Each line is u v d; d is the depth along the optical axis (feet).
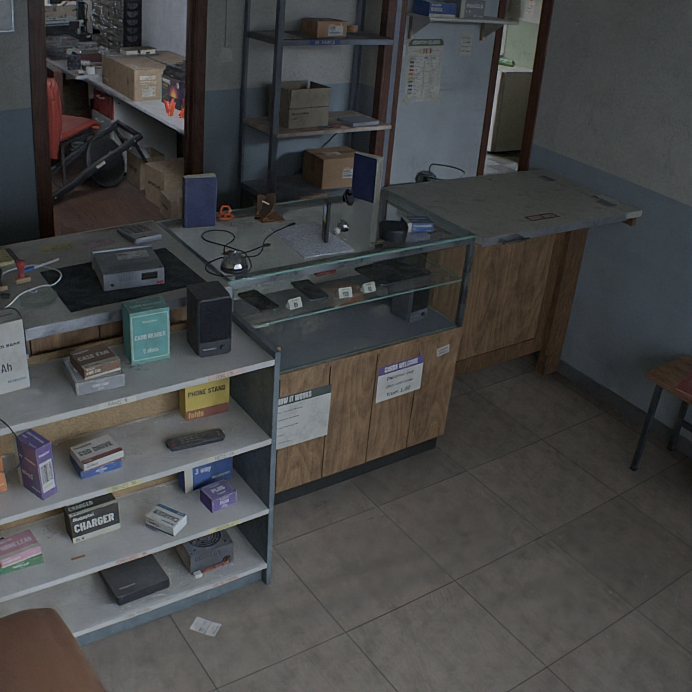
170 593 7.797
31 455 6.275
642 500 10.177
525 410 11.968
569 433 11.495
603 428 11.669
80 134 19.188
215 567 8.088
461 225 9.652
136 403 7.548
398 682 7.426
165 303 6.836
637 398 11.810
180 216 17.357
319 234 8.951
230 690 7.191
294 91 13.925
